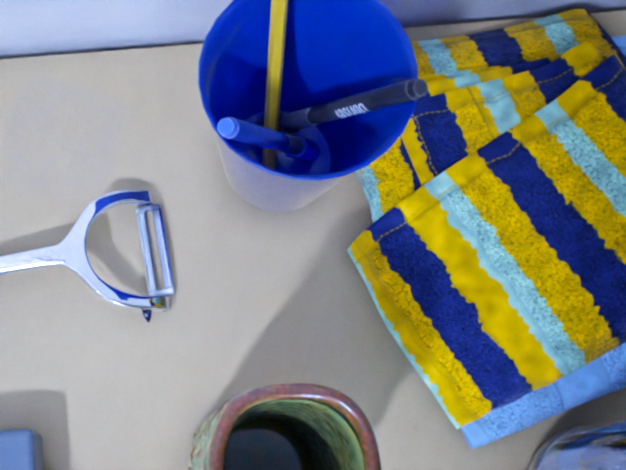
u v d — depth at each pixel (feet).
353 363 1.709
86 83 1.844
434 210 1.573
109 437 1.695
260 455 1.656
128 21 1.795
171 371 1.717
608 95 1.571
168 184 1.794
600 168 1.546
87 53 1.857
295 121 1.631
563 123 1.580
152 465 1.682
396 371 1.704
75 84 1.844
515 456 1.665
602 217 1.522
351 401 1.163
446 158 1.601
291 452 1.656
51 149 1.817
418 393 1.694
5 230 1.785
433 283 1.565
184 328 1.733
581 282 1.505
